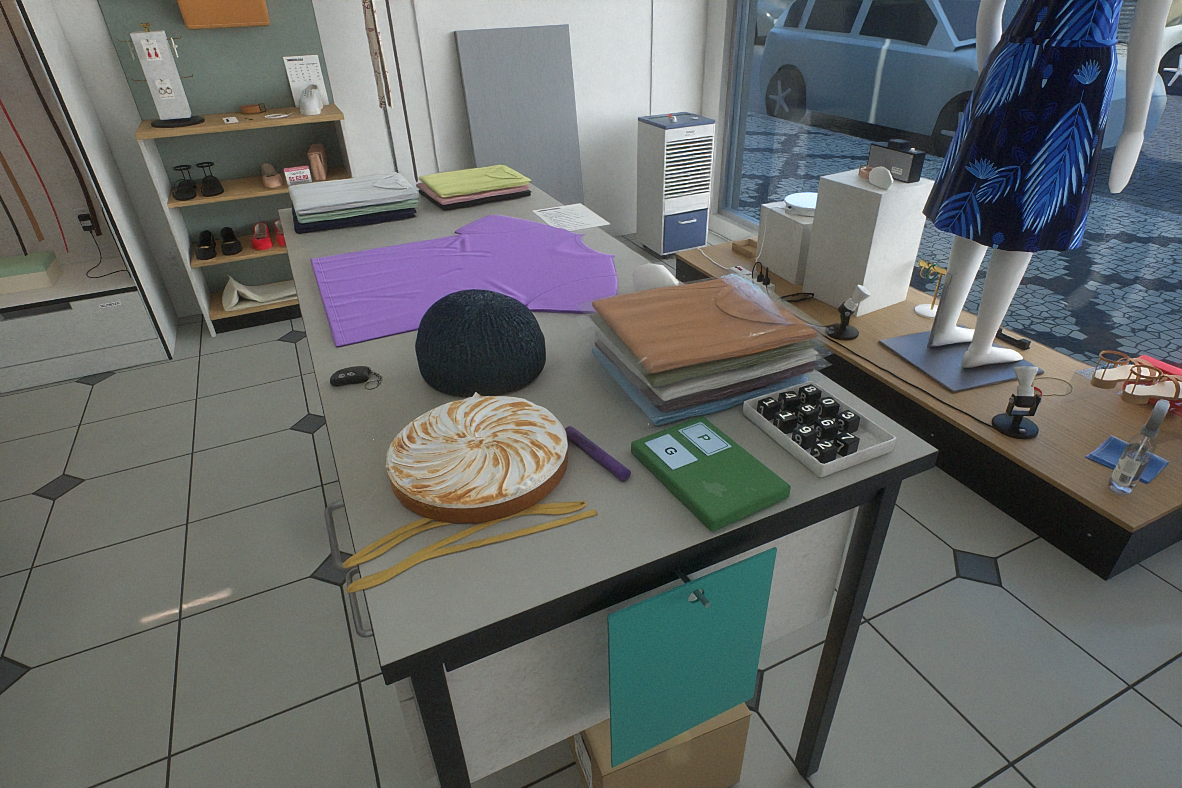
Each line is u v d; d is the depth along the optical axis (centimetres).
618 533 78.1
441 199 186.7
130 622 173.5
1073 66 174.2
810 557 99.2
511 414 93.4
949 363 233.5
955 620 167.5
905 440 92.0
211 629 171.0
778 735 143.5
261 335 312.9
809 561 99.7
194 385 275.4
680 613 77.9
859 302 265.2
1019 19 186.6
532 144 354.5
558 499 83.5
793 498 82.5
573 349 116.8
